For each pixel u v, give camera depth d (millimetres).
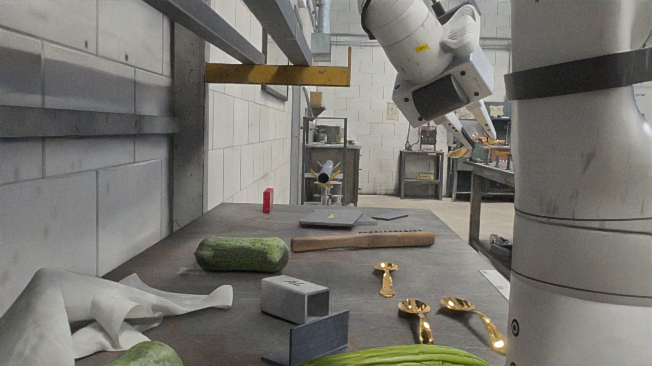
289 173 5427
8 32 811
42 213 920
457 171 10376
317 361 509
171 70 1591
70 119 945
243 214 1571
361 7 717
